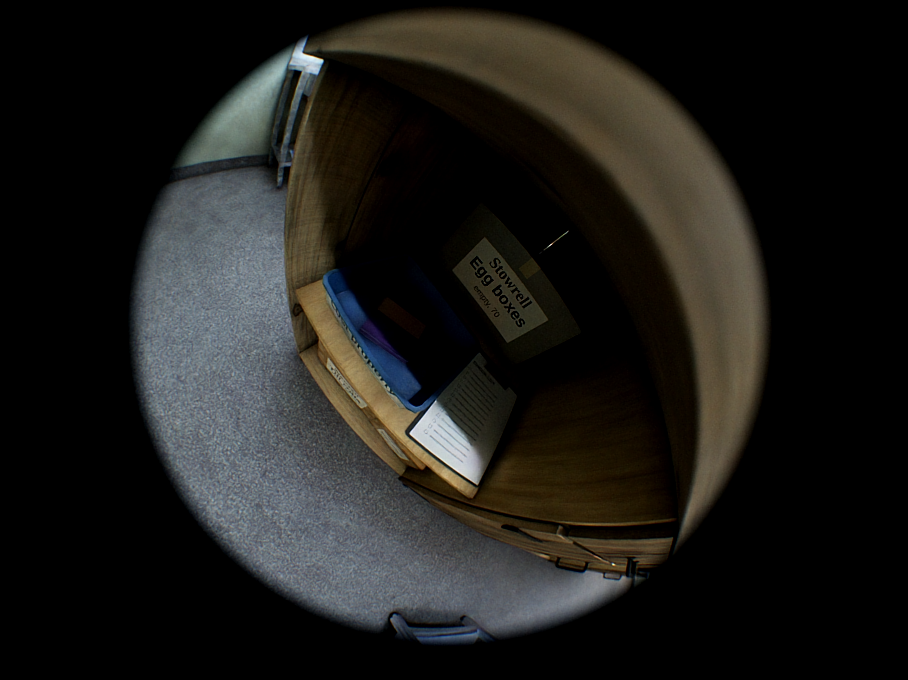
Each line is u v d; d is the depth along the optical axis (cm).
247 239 62.0
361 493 51.9
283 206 83.8
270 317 61.4
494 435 43.1
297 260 26.7
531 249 46.0
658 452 13.1
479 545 58.7
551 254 62.0
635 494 11.3
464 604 30.3
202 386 30.6
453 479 32.0
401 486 62.2
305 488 40.8
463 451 36.3
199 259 39.7
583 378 43.0
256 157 69.1
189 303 33.6
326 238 28.4
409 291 49.2
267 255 68.6
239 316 51.1
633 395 25.3
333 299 28.9
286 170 94.8
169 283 25.8
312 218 22.1
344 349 33.1
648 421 18.5
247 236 62.3
